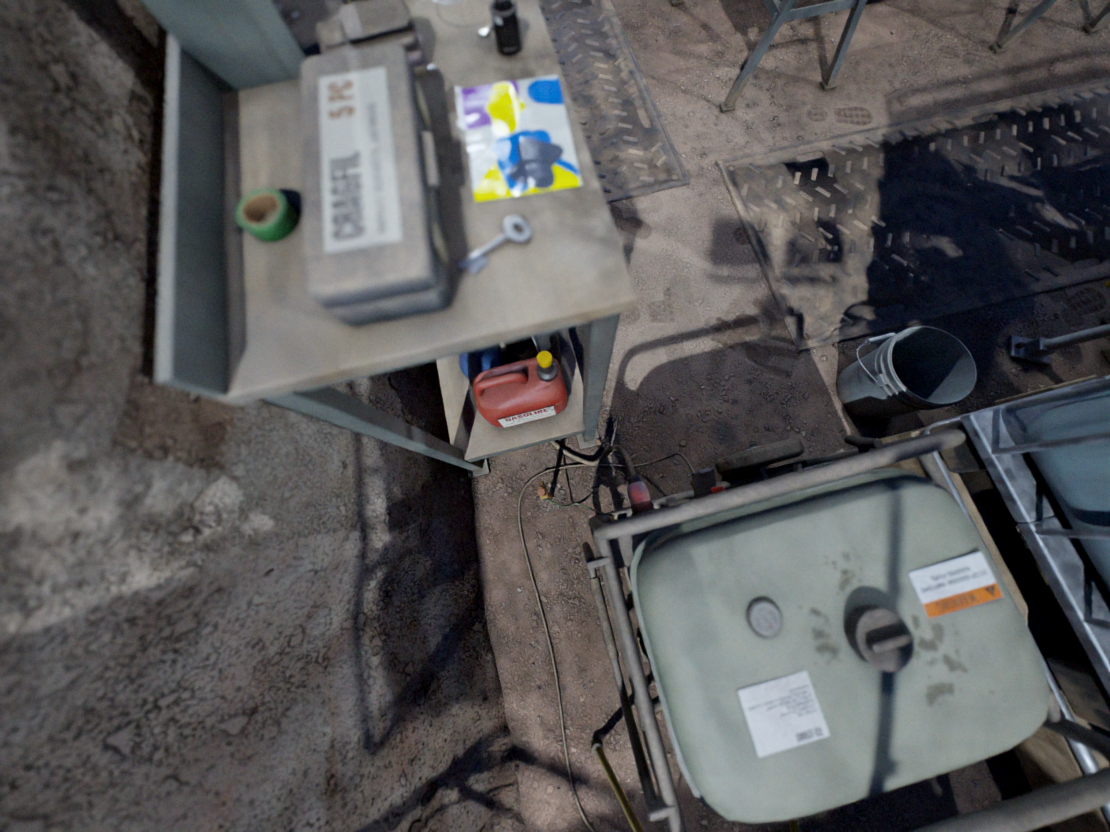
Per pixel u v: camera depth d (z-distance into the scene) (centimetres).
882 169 146.3
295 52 43.1
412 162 33.8
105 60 43.4
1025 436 72.9
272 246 39.3
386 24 41.0
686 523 62.2
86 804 44.8
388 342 36.3
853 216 140.9
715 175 147.2
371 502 81.4
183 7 37.7
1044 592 82.3
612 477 117.8
